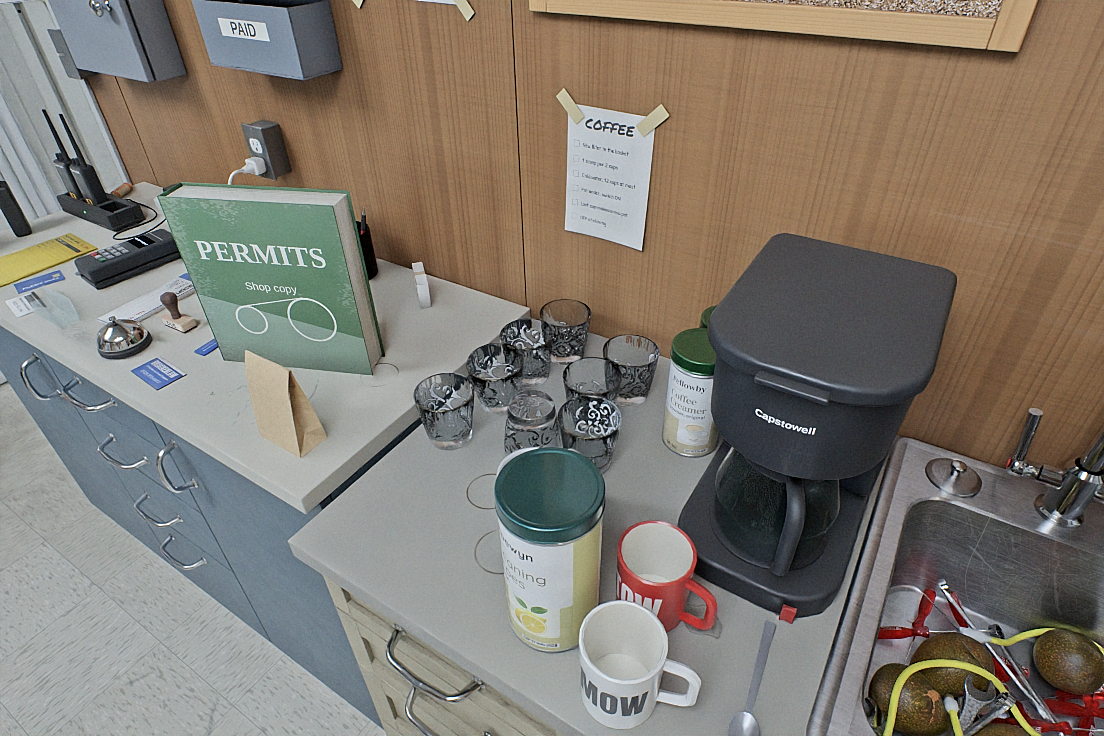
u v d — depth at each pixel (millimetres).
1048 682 784
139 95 1566
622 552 689
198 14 1149
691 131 864
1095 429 784
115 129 1719
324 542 801
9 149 2346
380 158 1221
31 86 2414
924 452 897
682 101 850
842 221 819
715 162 869
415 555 783
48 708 1539
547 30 900
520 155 1039
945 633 801
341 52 1133
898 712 728
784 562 634
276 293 984
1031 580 819
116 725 1505
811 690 643
